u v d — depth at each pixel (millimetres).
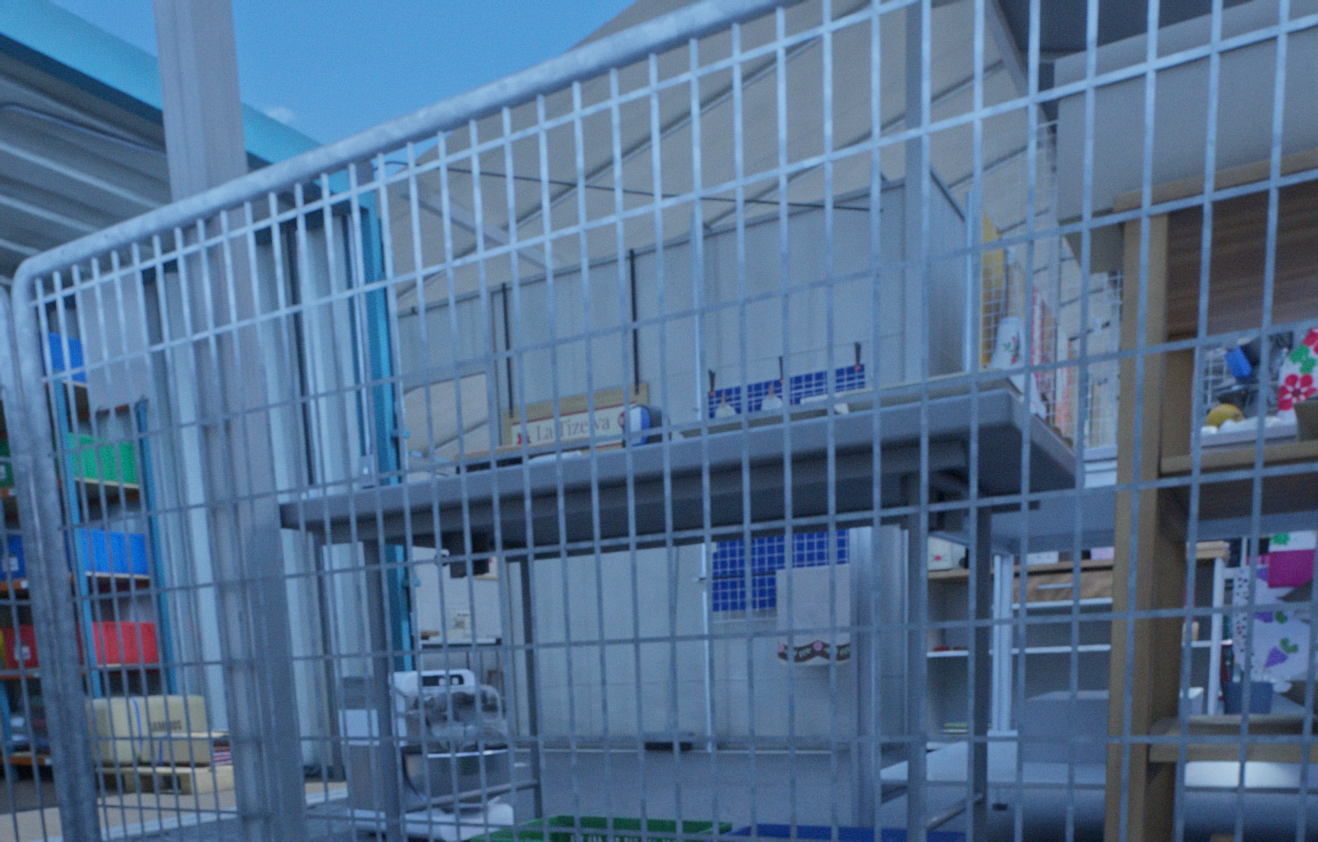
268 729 1685
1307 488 1261
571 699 1363
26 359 1774
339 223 4319
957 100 6571
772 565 5100
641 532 1967
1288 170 999
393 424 4424
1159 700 1600
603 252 7332
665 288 5325
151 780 4618
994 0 5565
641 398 5473
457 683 2984
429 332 6077
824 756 4956
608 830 1366
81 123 3601
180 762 4581
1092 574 4005
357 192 1397
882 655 5090
